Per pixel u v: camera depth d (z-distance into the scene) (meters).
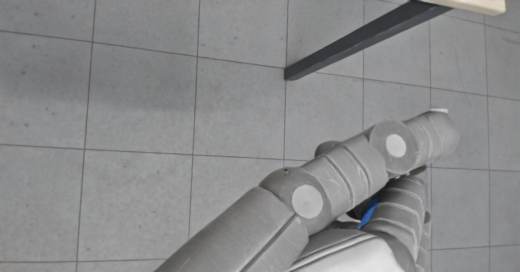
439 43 1.622
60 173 1.121
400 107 1.530
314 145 1.394
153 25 1.241
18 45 1.110
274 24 1.381
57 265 1.098
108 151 1.168
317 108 1.410
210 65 1.292
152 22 1.241
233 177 1.287
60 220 1.111
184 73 1.261
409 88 1.551
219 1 1.320
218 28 1.311
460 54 1.656
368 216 0.172
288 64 1.386
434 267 1.523
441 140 0.185
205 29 1.296
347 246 0.146
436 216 1.545
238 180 1.292
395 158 0.173
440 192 1.561
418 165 0.185
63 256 1.105
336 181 0.162
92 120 1.160
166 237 1.202
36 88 1.118
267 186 0.160
